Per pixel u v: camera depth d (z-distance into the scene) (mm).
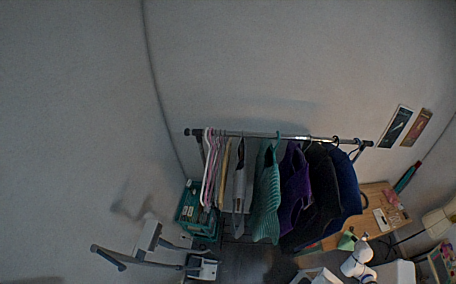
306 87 654
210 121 869
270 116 803
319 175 547
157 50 584
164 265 420
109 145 435
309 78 618
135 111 585
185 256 1181
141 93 609
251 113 805
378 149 837
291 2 386
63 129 227
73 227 225
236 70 648
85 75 273
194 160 1132
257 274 1109
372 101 602
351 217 883
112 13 278
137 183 618
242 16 465
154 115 759
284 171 724
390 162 915
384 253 874
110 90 405
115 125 462
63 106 217
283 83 662
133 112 571
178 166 1149
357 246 486
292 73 619
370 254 379
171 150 1015
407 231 792
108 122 421
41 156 155
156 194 798
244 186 486
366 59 460
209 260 1100
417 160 827
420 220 642
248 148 986
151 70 653
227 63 627
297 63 579
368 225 772
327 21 404
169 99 785
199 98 771
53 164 193
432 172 615
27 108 104
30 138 121
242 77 670
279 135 467
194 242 1421
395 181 1132
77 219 249
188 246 1297
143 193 664
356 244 513
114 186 456
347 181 474
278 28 482
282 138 480
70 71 213
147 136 707
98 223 336
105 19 262
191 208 1163
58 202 193
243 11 448
